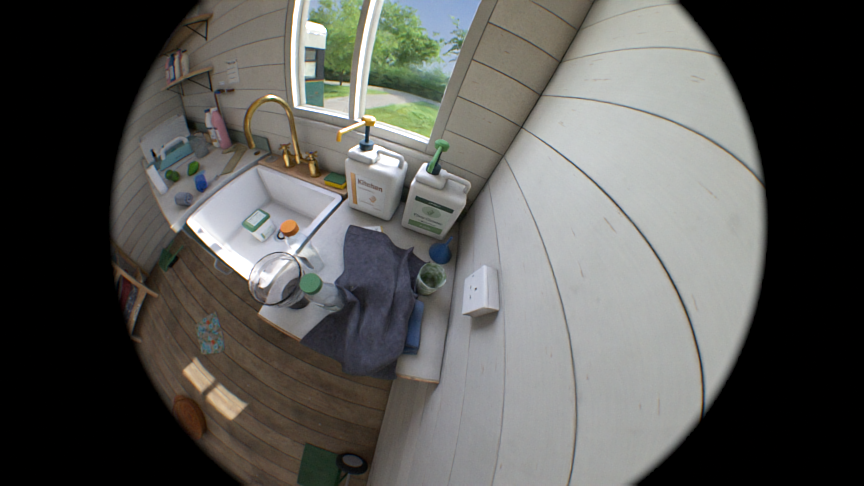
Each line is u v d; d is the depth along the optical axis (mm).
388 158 479
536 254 210
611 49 96
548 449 50
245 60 231
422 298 437
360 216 554
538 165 271
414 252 534
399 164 450
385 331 307
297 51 286
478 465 81
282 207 670
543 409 87
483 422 133
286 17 165
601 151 137
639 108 81
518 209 298
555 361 111
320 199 591
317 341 267
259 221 477
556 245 179
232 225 448
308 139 527
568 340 112
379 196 487
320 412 495
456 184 505
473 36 250
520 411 106
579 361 90
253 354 522
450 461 113
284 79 335
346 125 477
